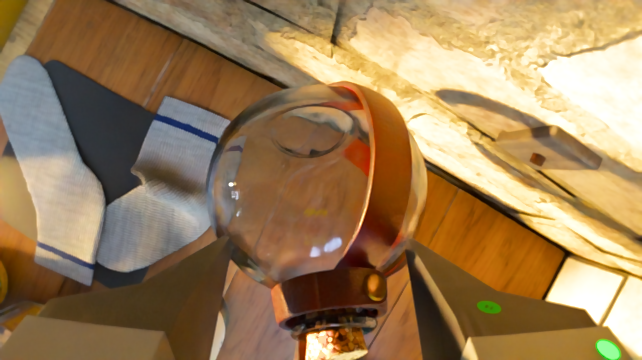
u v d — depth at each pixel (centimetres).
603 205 17.3
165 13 27.5
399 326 34.1
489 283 34.4
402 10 11.5
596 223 20.7
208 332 10.6
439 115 19.3
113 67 31.9
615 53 7.2
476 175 27.8
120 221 31.8
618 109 8.9
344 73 20.0
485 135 18.9
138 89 32.1
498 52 10.6
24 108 30.9
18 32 34.9
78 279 31.9
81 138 31.7
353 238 11.9
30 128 31.1
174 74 32.2
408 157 12.6
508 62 10.6
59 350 6.7
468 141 20.1
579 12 7.1
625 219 17.2
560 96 10.7
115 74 31.9
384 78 18.6
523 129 14.6
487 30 9.7
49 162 31.3
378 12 12.2
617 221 18.7
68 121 31.6
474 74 12.6
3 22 33.1
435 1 9.7
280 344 33.6
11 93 30.9
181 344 8.3
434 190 33.8
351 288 11.5
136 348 7.0
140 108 31.9
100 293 8.8
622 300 25.9
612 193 15.1
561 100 11.0
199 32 28.5
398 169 12.2
